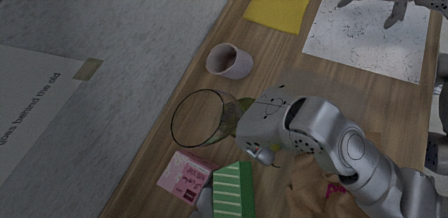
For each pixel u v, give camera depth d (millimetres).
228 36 601
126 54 390
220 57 527
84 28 330
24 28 276
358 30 594
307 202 426
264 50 585
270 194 449
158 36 437
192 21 504
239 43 598
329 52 572
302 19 619
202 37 540
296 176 415
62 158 337
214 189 415
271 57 576
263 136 288
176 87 496
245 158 479
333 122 266
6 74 269
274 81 548
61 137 331
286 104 293
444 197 308
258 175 464
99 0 339
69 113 334
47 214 335
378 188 275
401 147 473
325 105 273
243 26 620
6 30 264
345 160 263
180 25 477
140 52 412
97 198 395
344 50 572
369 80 537
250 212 414
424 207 292
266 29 612
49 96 309
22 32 275
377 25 598
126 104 408
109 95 379
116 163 413
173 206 449
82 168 364
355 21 606
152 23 421
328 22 610
